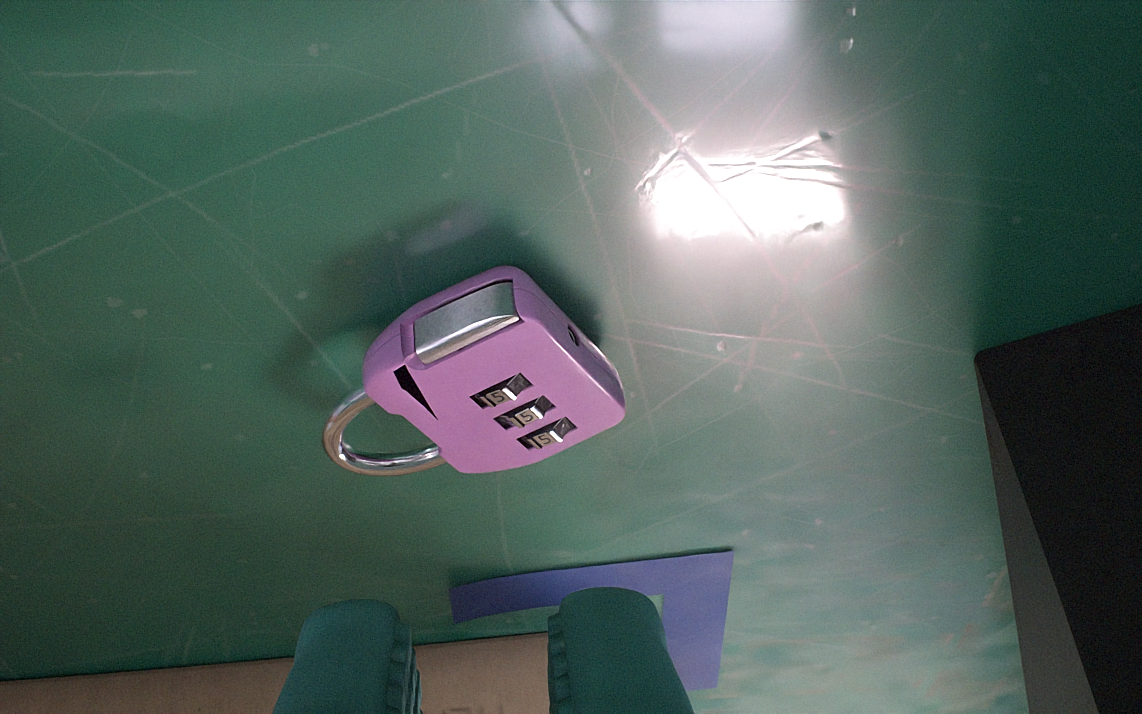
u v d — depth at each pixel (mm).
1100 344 218
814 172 194
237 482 232
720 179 193
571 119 183
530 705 264
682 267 205
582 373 202
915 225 203
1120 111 190
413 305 202
